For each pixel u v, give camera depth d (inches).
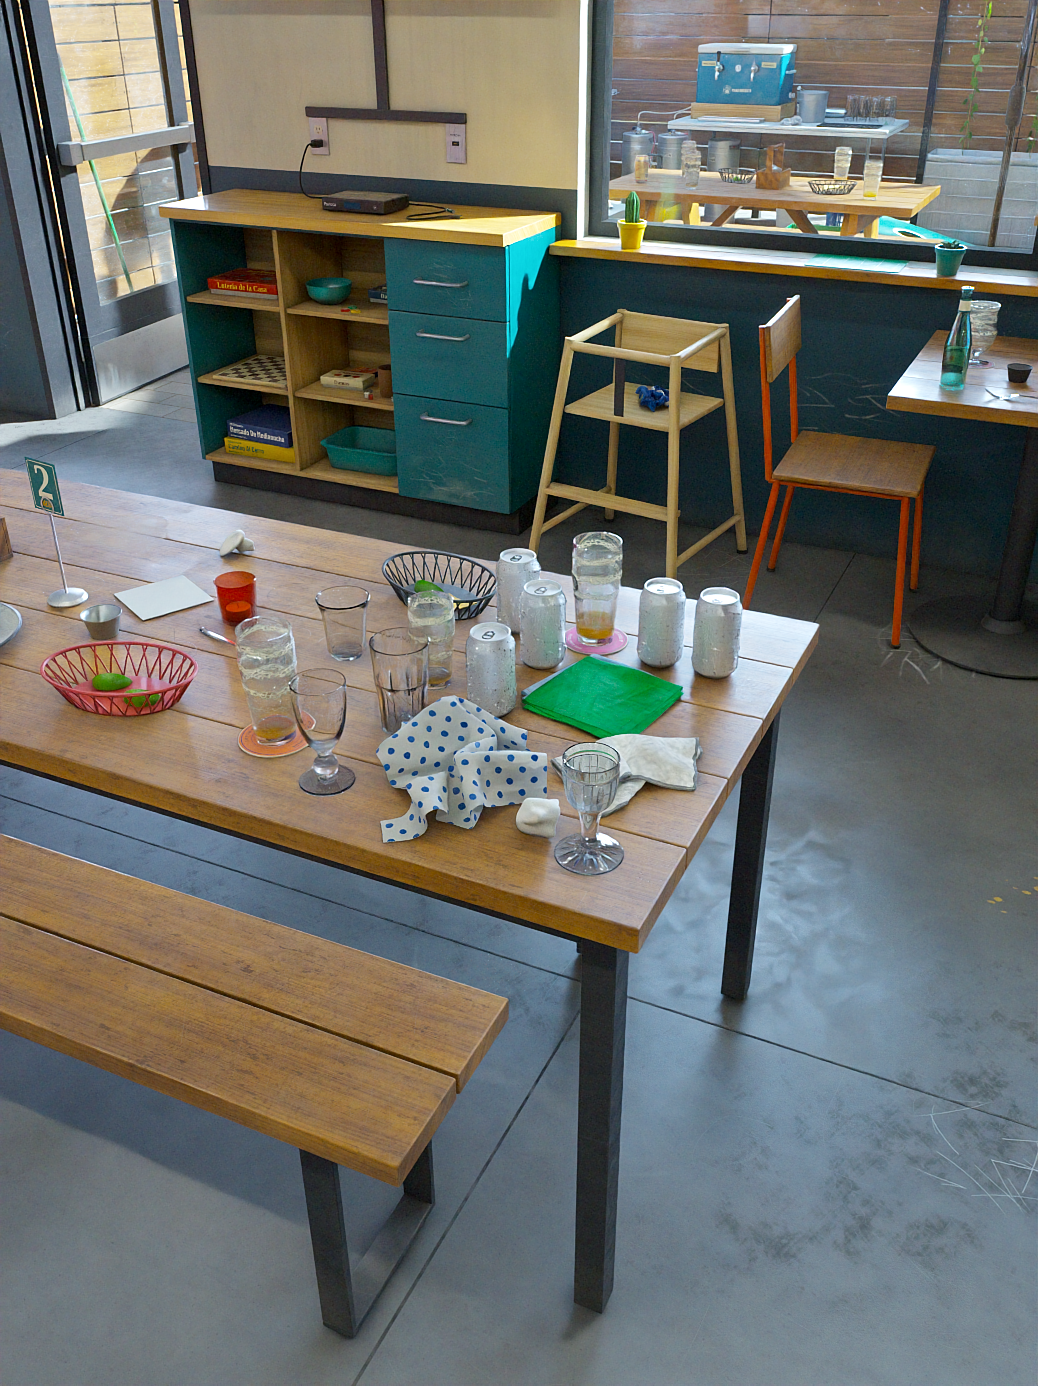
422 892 60.25
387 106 158.92
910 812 110.61
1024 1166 77.85
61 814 110.83
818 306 147.89
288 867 104.16
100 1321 69.14
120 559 86.34
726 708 68.58
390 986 66.68
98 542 88.89
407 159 161.65
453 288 149.73
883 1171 77.56
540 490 150.19
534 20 146.96
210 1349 67.70
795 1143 79.44
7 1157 78.74
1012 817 109.90
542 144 153.22
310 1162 61.59
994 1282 70.98
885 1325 68.75
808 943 95.77
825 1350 67.52
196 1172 77.70
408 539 164.31
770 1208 75.28
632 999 90.63
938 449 149.45
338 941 96.18
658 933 96.83
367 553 87.07
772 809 111.09
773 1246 73.03
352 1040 63.68
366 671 72.37
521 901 54.97
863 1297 70.21
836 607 146.27
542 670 72.54
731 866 104.04
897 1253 72.60
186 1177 77.38
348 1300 66.17
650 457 166.04
